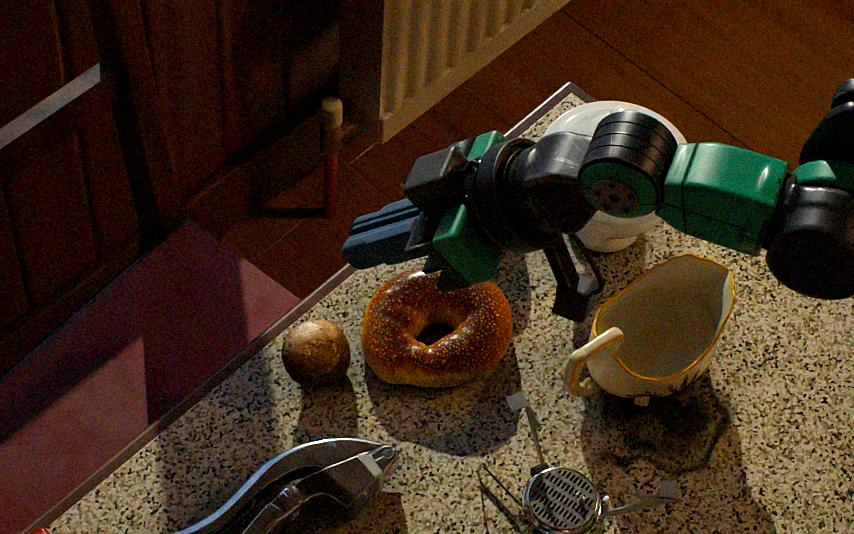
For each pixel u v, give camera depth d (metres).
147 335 1.642
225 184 2.192
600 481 1.267
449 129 2.381
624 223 1.298
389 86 2.126
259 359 1.308
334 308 1.335
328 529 1.237
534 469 1.184
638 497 1.151
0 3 1.419
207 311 1.659
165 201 1.696
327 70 2.237
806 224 0.870
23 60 1.785
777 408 1.307
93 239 2.085
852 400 1.313
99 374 1.617
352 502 1.218
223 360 1.631
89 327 1.644
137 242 2.127
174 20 1.933
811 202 0.878
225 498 1.246
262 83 2.143
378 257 1.018
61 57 1.828
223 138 2.160
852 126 0.886
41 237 1.999
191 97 2.049
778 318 1.349
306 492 1.227
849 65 2.476
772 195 0.882
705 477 1.273
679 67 2.459
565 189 0.917
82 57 1.853
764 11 2.523
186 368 1.625
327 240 2.275
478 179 0.943
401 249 1.004
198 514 1.238
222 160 2.185
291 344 1.277
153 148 1.640
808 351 1.335
